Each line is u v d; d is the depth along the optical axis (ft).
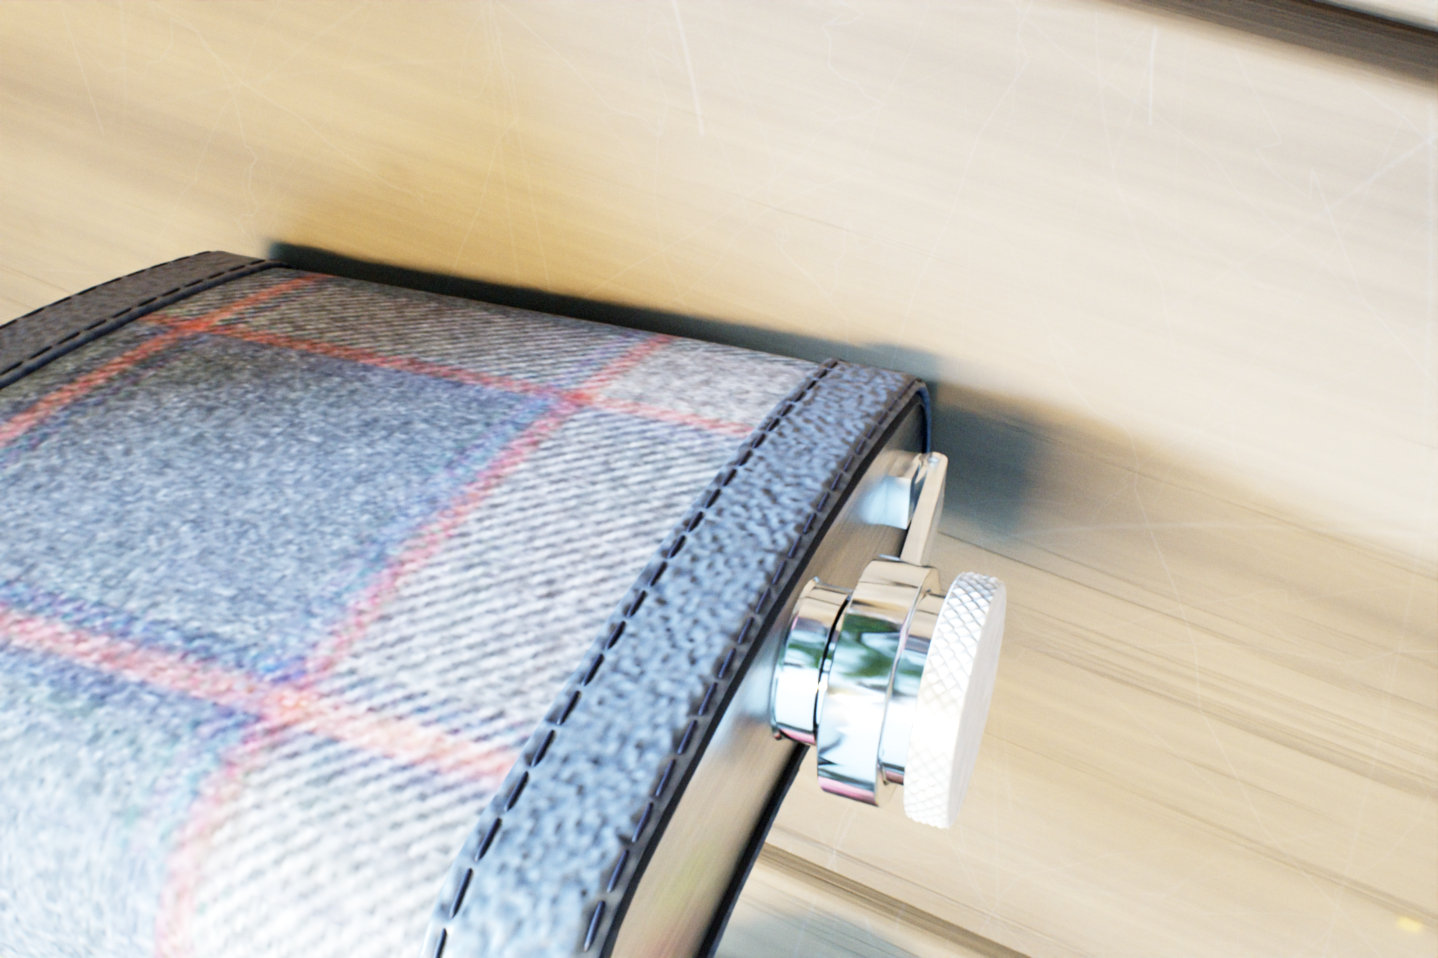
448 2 0.505
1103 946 0.609
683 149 0.498
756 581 0.347
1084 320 0.471
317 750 0.308
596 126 0.507
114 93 0.587
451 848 0.287
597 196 0.521
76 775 0.310
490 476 0.393
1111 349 0.473
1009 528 0.523
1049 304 0.473
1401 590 0.475
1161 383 0.472
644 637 0.330
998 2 0.432
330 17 0.527
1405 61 0.418
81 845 0.303
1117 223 0.451
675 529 0.366
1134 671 0.533
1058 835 0.588
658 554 0.357
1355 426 0.454
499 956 0.270
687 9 0.472
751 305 0.519
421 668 0.327
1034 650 0.546
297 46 0.540
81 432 0.416
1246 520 0.485
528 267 0.549
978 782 0.590
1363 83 0.408
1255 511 0.482
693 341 0.497
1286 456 0.468
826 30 0.457
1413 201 0.414
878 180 0.475
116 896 0.299
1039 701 0.557
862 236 0.488
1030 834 0.593
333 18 0.527
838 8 0.452
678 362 0.472
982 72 0.444
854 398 0.444
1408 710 0.496
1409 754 0.505
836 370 0.469
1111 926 0.601
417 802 0.296
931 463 0.462
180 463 0.400
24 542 0.371
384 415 0.425
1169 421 0.478
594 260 0.535
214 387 0.440
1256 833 0.548
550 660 0.328
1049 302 0.473
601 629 0.333
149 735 0.315
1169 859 0.571
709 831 0.335
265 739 0.312
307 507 0.381
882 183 0.475
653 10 0.476
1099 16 0.426
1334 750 0.516
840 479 0.394
